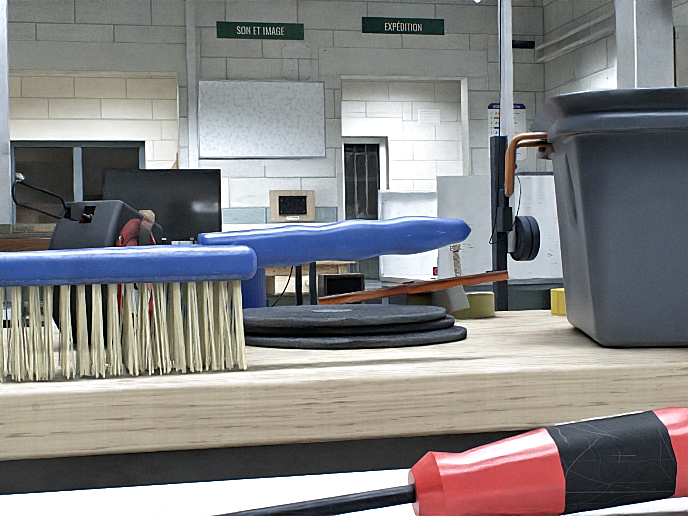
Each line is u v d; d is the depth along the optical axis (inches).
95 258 20.23
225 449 20.15
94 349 21.08
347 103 448.99
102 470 19.67
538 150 28.09
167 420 18.83
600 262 23.42
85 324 20.24
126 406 18.68
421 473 13.58
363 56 304.75
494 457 13.63
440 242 22.52
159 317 20.58
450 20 310.29
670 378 20.91
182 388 18.89
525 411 20.26
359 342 24.71
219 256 20.89
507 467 13.54
